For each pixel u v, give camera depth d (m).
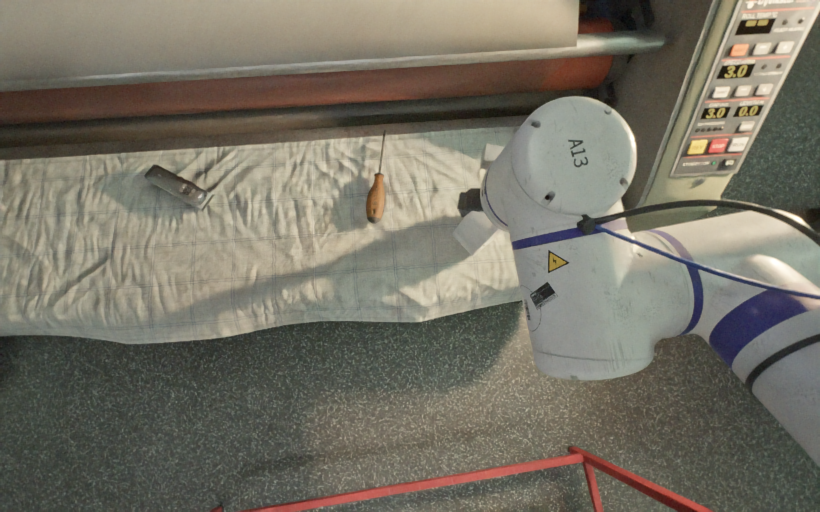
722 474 1.471
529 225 0.350
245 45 0.586
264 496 1.445
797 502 1.450
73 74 0.587
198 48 0.585
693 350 1.580
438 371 1.555
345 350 1.573
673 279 0.329
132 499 1.440
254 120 0.813
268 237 0.733
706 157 0.675
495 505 1.442
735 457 1.485
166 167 0.766
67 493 1.443
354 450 1.484
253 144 0.780
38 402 1.519
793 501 1.450
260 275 0.715
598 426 1.509
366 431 1.500
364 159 0.772
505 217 0.421
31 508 1.431
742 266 0.329
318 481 1.458
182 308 0.703
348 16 0.582
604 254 0.327
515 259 0.379
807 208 1.731
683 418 1.518
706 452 1.489
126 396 1.526
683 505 0.880
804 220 1.717
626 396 1.536
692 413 1.522
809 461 1.483
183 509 1.433
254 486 1.452
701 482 1.464
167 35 0.579
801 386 0.274
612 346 0.323
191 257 0.723
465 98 0.817
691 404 1.530
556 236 0.334
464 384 1.544
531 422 1.511
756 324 0.305
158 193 0.753
